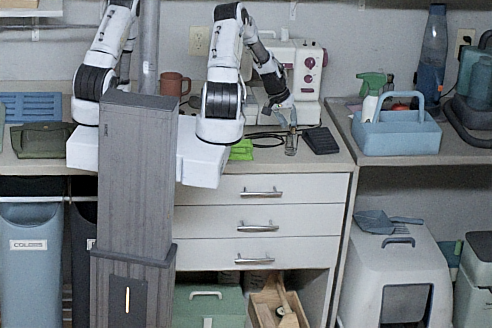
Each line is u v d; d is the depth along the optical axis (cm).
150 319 278.5
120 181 263.5
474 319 366.7
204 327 357.4
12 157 318.3
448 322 358.0
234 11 281.1
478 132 345.3
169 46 357.6
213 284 373.5
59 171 315.1
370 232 372.8
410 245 364.9
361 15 355.9
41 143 318.0
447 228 399.2
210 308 360.1
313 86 337.6
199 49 358.0
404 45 362.0
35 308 354.5
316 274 360.7
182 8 351.5
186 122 284.3
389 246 364.2
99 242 273.6
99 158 262.2
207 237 331.3
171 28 354.6
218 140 271.5
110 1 289.5
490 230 401.0
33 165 313.9
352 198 335.9
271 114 338.1
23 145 319.5
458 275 376.4
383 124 331.9
